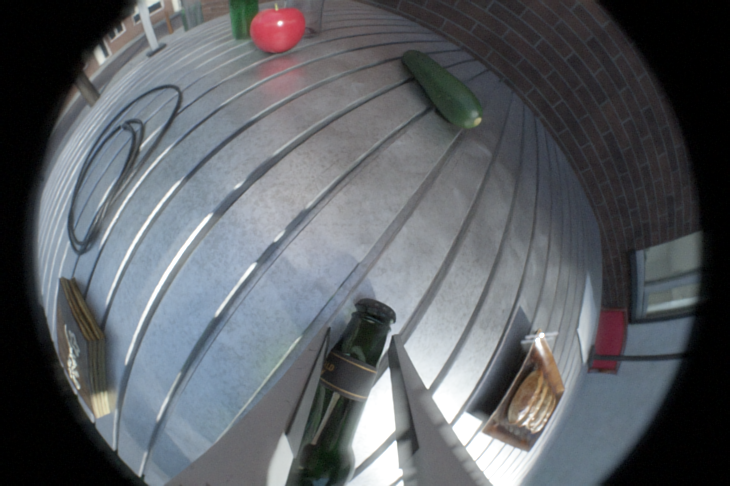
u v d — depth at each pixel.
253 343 0.102
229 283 0.107
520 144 0.262
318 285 0.123
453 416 0.123
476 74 0.312
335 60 0.184
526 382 0.139
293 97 0.157
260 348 0.103
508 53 0.340
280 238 0.127
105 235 0.068
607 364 0.359
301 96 0.154
